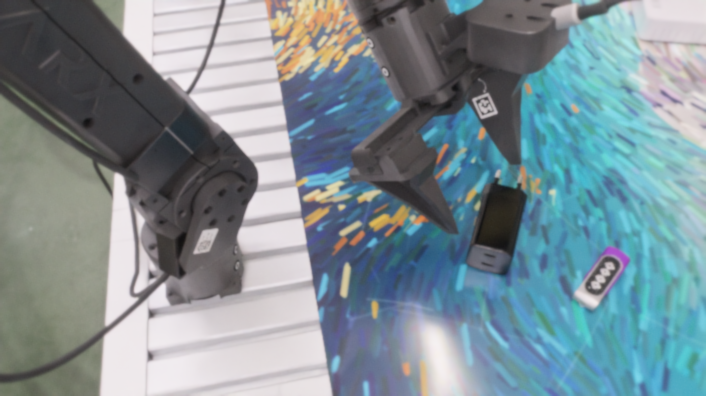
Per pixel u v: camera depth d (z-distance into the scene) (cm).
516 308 42.1
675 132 51.6
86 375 114.8
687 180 48.5
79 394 112.6
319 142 52.0
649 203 47.2
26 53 22.9
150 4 65.3
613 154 50.4
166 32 62.6
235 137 53.8
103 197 140.6
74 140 25.7
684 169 49.2
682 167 49.3
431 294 42.9
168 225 37.9
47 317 122.4
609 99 54.2
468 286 43.2
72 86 25.2
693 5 57.2
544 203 47.5
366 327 41.5
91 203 139.6
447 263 44.4
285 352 40.7
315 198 48.4
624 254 43.5
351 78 56.8
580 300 41.7
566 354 40.0
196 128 31.5
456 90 38.4
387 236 46.0
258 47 60.1
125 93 27.2
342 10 63.2
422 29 35.7
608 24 60.6
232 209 36.0
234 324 42.0
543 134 51.9
